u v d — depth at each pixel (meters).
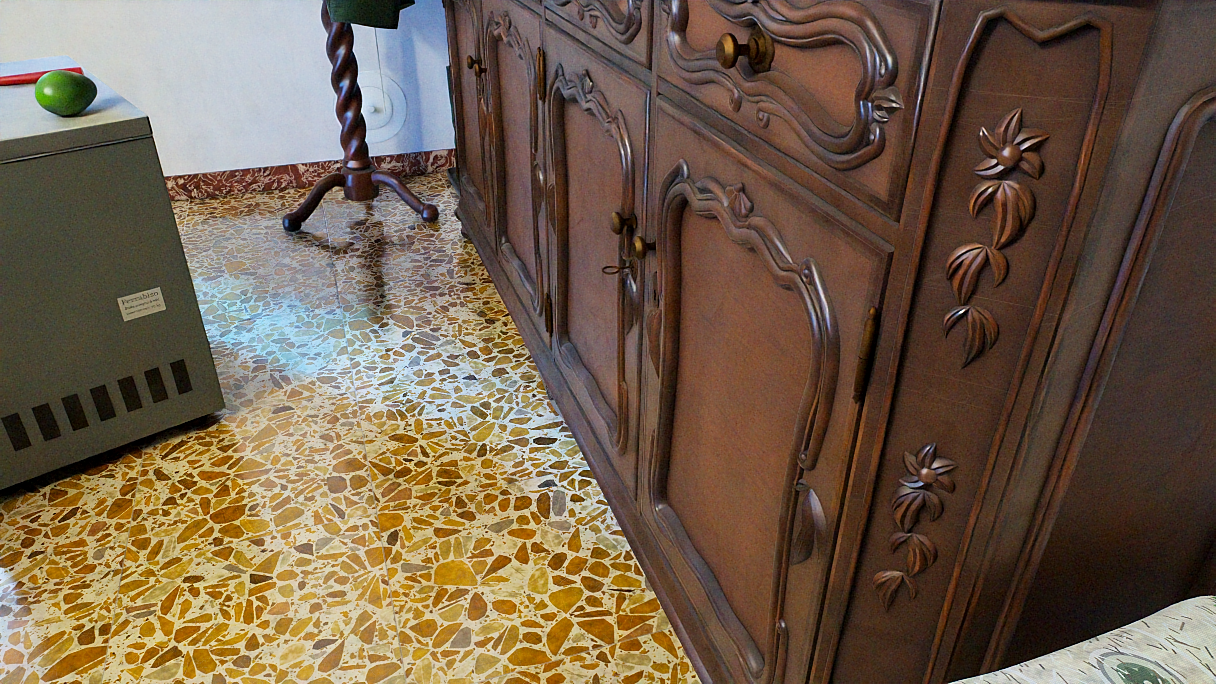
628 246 1.104
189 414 1.652
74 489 1.537
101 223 1.418
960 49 0.513
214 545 1.421
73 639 1.254
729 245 0.855
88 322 1.466
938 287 0.591
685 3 0.845
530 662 1.226
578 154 1.291
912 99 0.548
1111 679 0.626
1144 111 0.497
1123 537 0.748
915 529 0.691
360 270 2.312
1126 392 0.643
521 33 1.455
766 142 0.747
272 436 1.677
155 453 1.628
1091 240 0.535
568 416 1.543
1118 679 0.625
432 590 1.341
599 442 1.425
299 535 1.443
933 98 0.532
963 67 0.515
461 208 2.359
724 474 0.962
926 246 0.581
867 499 0.689
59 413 1.494
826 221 0.665
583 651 1.244
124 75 2.524
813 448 0.732
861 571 0.735
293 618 1.291
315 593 1.334
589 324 1.387
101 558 1.393
